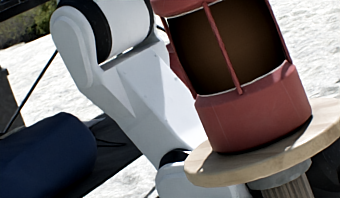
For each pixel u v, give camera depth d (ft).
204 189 4.433
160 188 4.695
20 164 5.107
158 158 4.857
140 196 8.220
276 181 2.117
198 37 2.019
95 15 4.617
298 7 16.941
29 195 5.112
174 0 1.992
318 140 1.975
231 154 2.115
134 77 4.782
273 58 2.055
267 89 2.021
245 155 2.054
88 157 5.521
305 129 2.057
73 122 5.542
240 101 2.022
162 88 4.827
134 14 4.789
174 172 4.593
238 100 2.022
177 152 4.654
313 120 2.106
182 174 4.524
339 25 12.980
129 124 4.907
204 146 2.305
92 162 5.609
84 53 4.662
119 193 8.644
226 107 2.038
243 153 2.079
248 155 2.043
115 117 4.950
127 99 4.809
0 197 4.937
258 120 2.028
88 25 4.607
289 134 2.069
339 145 4.026
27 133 5.418
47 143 5.321
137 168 9.370
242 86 2.034
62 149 5.376
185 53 2.069
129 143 6.161
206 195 4.443
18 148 5.208
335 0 15.811
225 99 2.040
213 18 1.995
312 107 2.234
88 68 4.698
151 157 4.898
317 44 12.183
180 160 4.617
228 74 2.026
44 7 46.557
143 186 8.535
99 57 4.742
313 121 2.097
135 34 4.847
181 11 2.010
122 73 4.763
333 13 14.377
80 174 5.544
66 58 4.780
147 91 4.763
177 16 2.043
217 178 2.019
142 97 4.726
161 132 4.735
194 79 2.099
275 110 2.032
